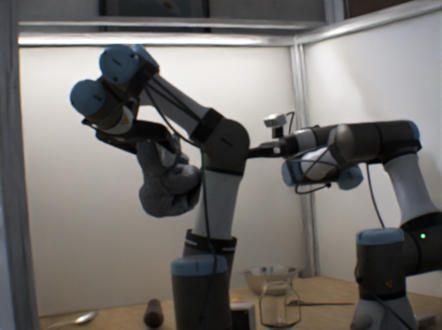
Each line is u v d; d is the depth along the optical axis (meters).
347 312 1.652
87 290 1.818
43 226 1.776
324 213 2.121
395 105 1.842
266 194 2.113
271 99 2.148
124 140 1.383
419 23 1.755
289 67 2.189
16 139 0.935
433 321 1.466
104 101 1.260
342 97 2.033
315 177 1.576
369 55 1.925
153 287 1.912
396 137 1.452
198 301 1.101
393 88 1.847
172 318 1.703
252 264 2.070
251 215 2.082
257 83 2.129
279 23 1.993
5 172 0.923
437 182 1.716
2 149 0.925
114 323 1.669
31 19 1.647
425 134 1.749
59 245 1.793
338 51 2.042
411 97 1.789
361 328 1.260
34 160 1.781
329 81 2.083
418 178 1.425
